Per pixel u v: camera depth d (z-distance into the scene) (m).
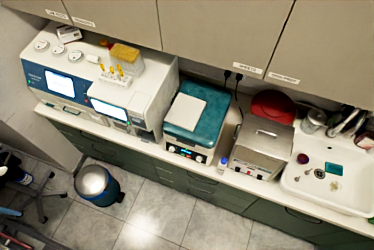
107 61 1.265
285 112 1.289
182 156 1.380
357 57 0.738
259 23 0.763
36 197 2.057
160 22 0.908
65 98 1.347
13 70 1.351
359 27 0.664
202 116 1.247
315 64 0.813
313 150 1.363
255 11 0.735
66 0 0.994
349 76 0.804
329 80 0.846
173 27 0.905
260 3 0.709
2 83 1.314
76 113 1.483
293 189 1.170
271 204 1.450
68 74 1.243
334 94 0.890
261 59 0.879
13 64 1.340
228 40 0.862
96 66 1.249
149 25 0.941
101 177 1.873
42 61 1.270
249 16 0.756
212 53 0.942
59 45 1.297
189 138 1.198
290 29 0.742
